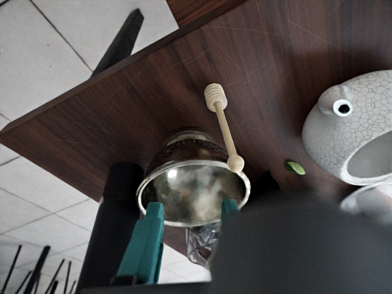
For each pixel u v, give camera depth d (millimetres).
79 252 2098
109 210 232
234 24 188
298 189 384
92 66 921
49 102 240
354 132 198
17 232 1725
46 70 911
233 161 150
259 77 226
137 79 212
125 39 535
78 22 808
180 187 281
